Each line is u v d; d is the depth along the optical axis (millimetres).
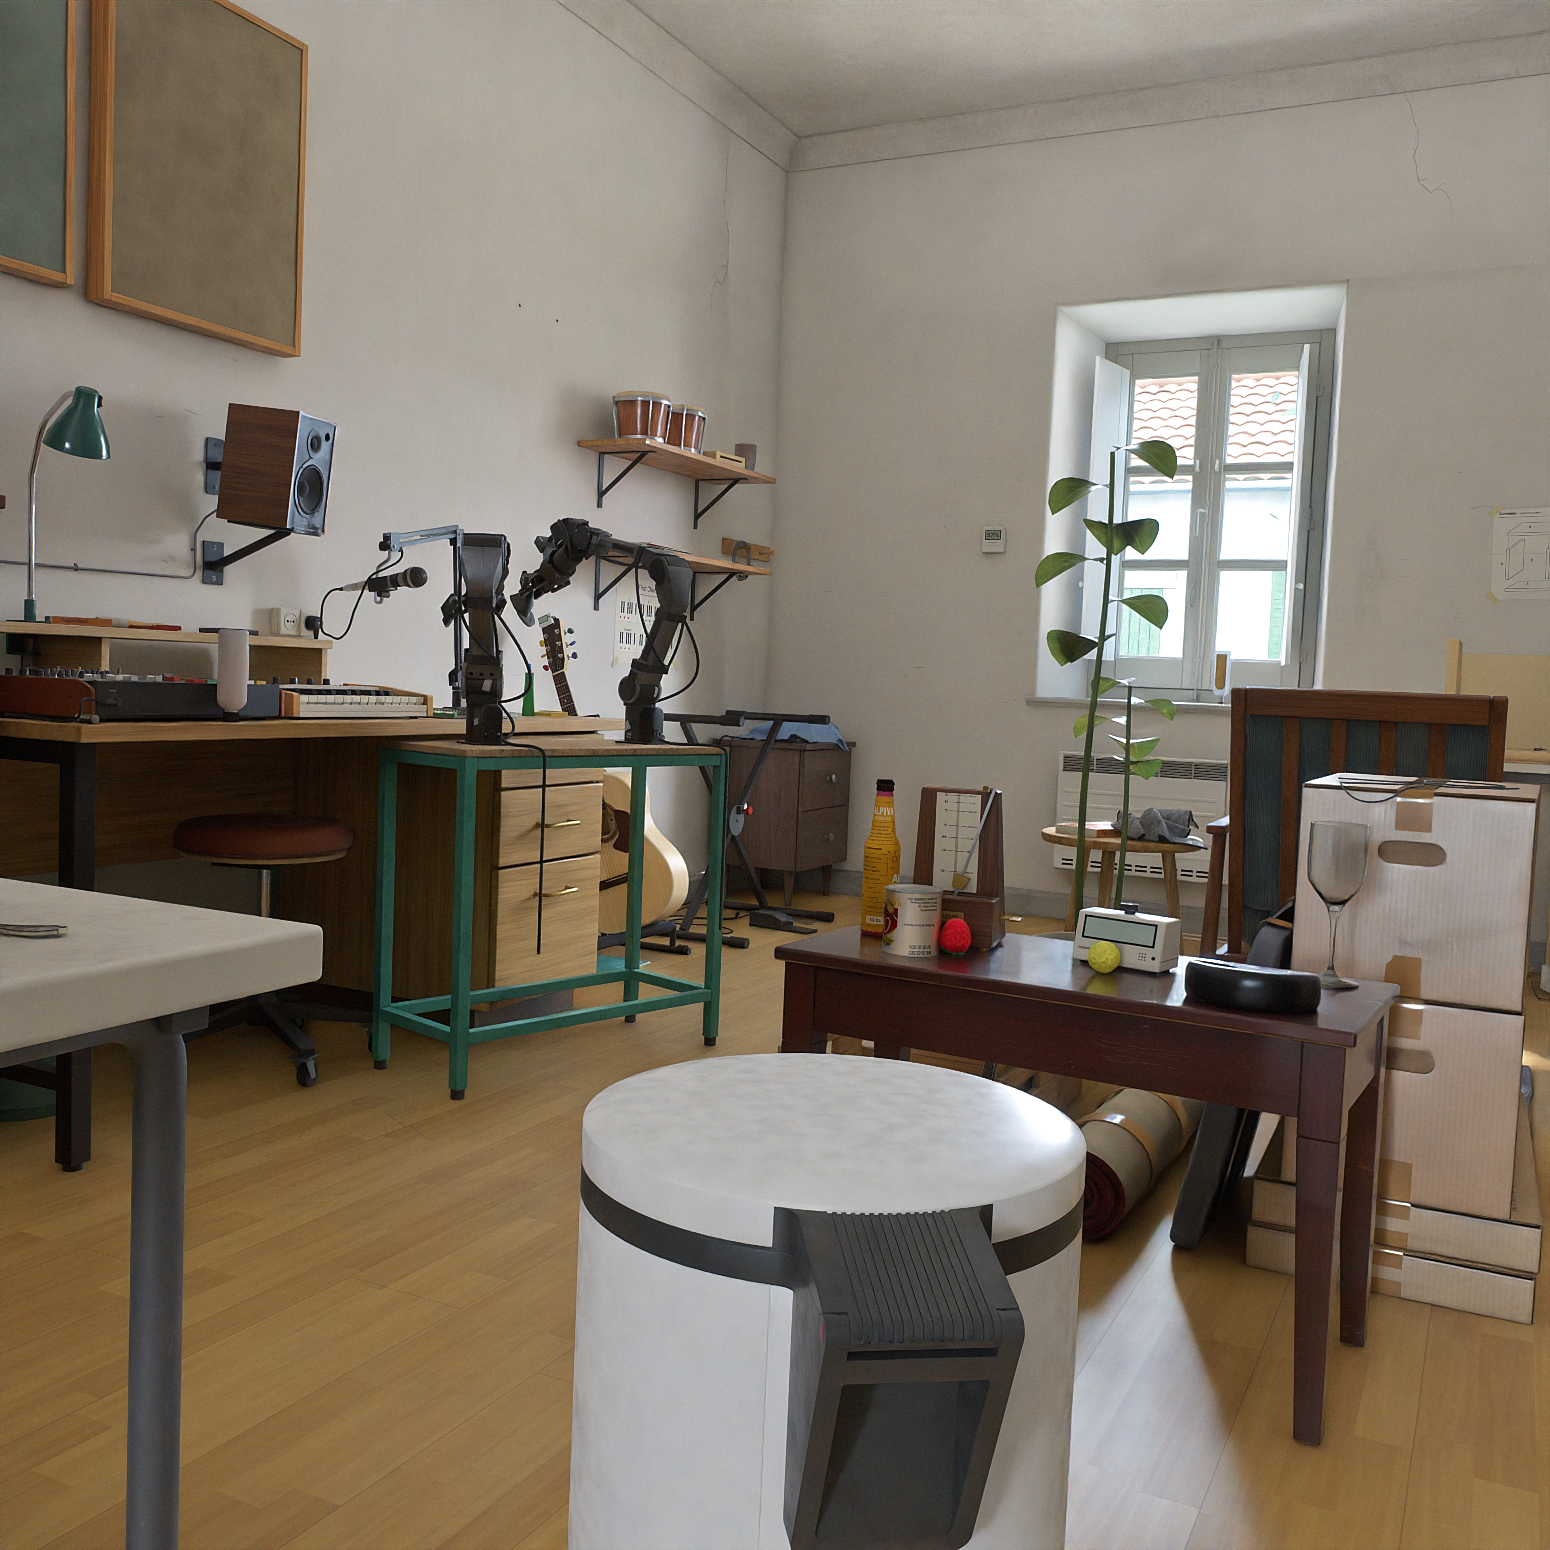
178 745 3272
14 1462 1549
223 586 3484
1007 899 5605
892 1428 735
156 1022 649
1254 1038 1714
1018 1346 680
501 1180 2460
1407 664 4959
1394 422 4951
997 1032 1878
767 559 5951
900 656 5783
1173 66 5008
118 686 2450
